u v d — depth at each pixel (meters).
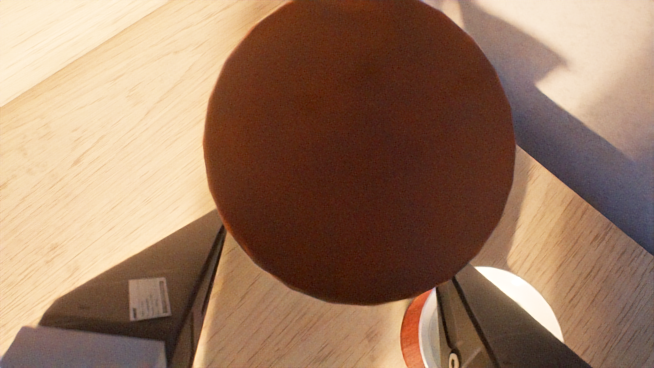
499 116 0.100
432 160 0.097
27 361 0.064
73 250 0.275
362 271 0.093
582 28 0.291
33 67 0.309
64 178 0.294
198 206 0.288
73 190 0.291
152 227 0.282
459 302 0.115
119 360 0.067
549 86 0.345
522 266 0.278
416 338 0.253
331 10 0.094
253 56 0.091
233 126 0.089
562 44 0.311
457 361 0.109
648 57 0.271
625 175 0.347
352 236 0.093
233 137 0.089
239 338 0.258
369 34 0.095
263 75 0.091
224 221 0.089
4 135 0.305
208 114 0.089
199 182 0.295
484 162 0.099
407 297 0.095
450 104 0.098
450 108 0.098
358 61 0.095
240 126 0.090
